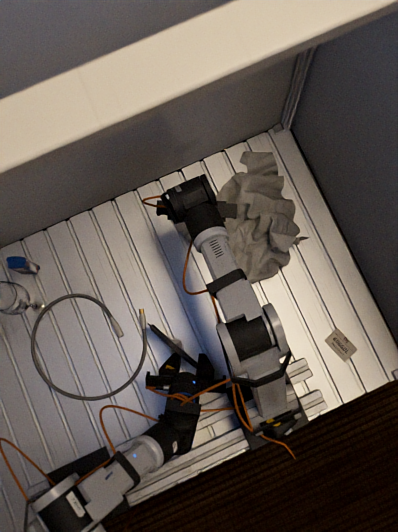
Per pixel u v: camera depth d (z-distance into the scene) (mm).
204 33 350
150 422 1391
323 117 1248
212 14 352
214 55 348
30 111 342
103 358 1406
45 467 1363
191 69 346
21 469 1362
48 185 1232
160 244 1467
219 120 1308
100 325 1420
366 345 1409
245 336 970
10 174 345
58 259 1461
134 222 1465
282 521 2038
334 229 1459
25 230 1417
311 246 1452
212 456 1327
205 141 1390
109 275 1441
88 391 1393
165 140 1280
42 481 1328
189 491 2057
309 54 1151
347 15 352
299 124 1428
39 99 343
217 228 1045
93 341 1413
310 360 1403
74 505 907
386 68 898
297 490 2056
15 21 732
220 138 1415
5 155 337
